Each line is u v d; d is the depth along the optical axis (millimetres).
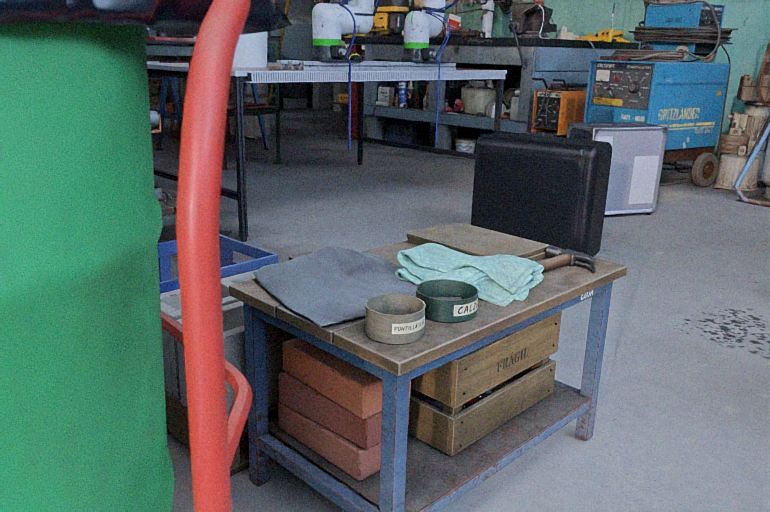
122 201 553
